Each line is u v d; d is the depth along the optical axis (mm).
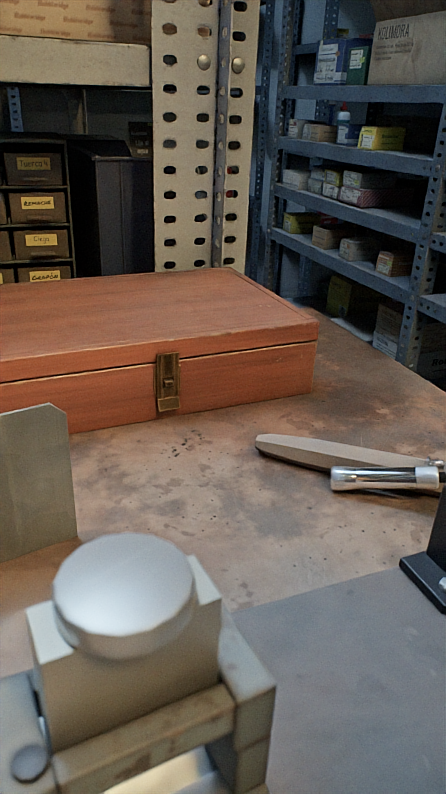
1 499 303
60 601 108
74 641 105
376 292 1992
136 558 118
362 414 487
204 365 462
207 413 480
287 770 168
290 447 408
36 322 463
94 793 115
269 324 477
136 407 454
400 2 1333
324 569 324
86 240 769
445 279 1541
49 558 324
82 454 419
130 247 697
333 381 543
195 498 377
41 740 117
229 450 430
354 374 559
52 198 684
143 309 500
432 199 1313
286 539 345
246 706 127
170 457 419
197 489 386
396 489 394
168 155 598
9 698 124
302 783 164
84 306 502
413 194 1743
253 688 128
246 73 596
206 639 123
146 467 407
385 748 174
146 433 448
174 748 121
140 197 676
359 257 1683
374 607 223
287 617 217
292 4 1804
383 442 448
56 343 426
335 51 1743
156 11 538
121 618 104
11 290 535
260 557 331
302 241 1901
